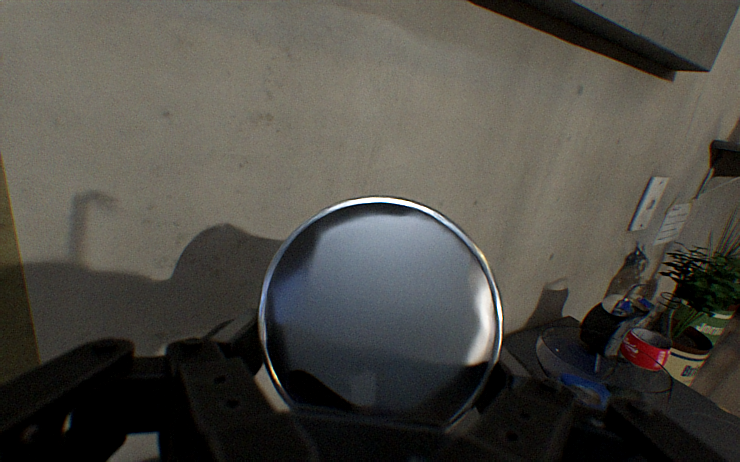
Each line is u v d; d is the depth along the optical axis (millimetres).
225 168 290
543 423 66
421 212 119
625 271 861
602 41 483
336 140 332
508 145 462
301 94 299
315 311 119
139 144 253
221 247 313
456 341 111
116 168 252
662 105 641
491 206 492
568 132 521
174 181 274
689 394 565
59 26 211
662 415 85
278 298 121
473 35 368
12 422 58
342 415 74
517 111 447
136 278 286
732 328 1068
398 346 113
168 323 314
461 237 115
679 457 69
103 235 263
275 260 122
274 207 325
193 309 321
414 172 396
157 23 234
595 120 546
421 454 63
